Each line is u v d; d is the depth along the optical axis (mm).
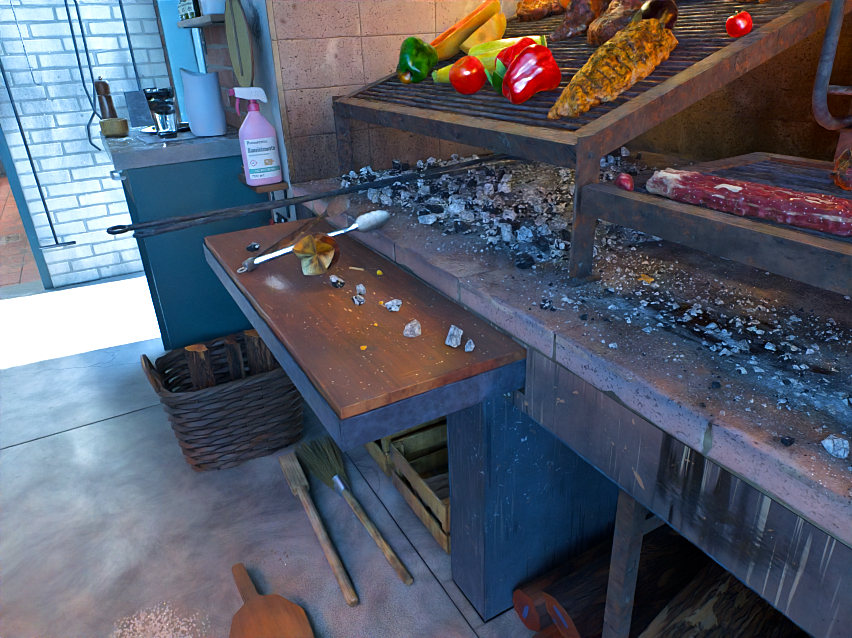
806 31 1023
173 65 3074
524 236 1122
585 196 871
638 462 723
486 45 1352
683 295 899
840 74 1383
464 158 1827
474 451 1170
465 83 1235
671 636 982
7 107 2928
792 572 571
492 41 1353
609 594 965
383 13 1664
